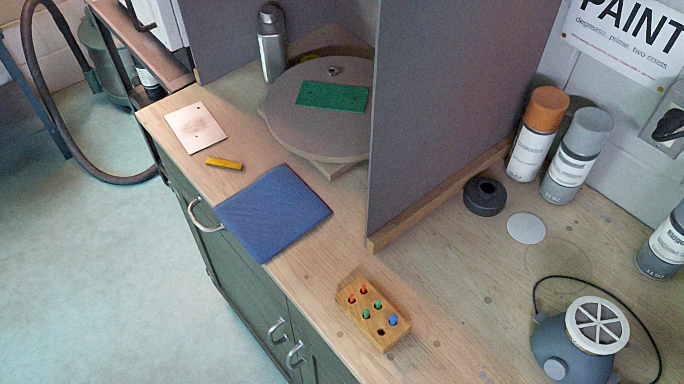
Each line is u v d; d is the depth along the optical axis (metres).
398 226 0.936
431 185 0.970
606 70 0.883
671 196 0.910
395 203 0.912
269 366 1.721
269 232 0.965
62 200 2.153
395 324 0.841
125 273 1.940
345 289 0.876
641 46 0.810
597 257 0.936
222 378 1.698
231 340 1.777
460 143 0.937
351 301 0.861
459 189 1.027
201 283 1.912
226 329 1.802
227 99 1.201
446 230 0.974
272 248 0.945
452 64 0.741
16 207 2.132
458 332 0.851
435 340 0.842
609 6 0.818
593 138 0.861
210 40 1.165
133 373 1.710
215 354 1.748
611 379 0.793
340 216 0.995
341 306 0.869
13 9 2.216
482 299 0.887
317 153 1.032
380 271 0.921
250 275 1.160
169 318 1.828
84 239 2.034
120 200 2.151
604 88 0.904
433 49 0.683
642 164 0.926
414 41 0.643
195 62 1.175
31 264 1.966
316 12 1.325
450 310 0.875
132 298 1.877
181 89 1.291
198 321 1.821
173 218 2.093
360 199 1.020
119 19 1.468
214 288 1.899
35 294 1.889
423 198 0.973
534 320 0.855
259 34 1.130
